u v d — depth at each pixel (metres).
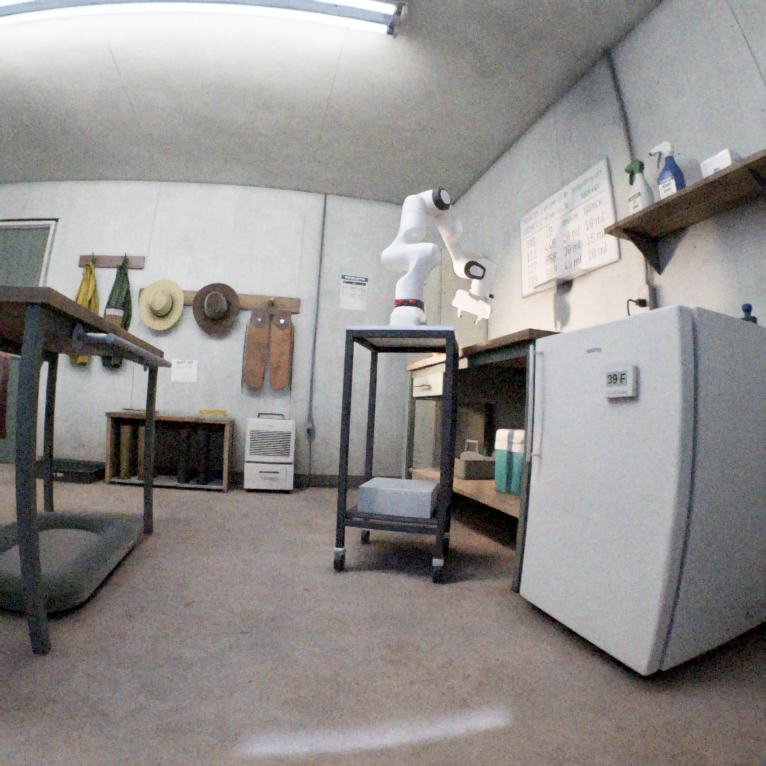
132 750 0.514
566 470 1.098
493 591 1.372
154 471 2.910
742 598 0.797
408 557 1.743
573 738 0.602
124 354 1.362
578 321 1.968
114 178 3.026
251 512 2.360
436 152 2.760
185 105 2.220
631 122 1.533
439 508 1.478
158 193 3.149
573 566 1.016
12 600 0.824
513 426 2.506
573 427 1.085
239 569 1.471
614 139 1.654
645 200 1.362
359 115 2.390
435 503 1.732
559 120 2.053
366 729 0.666
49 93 1.876
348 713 0.714
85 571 1.033
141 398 3.067
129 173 2.975
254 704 0.714
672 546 0.732
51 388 1.671
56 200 2.936
